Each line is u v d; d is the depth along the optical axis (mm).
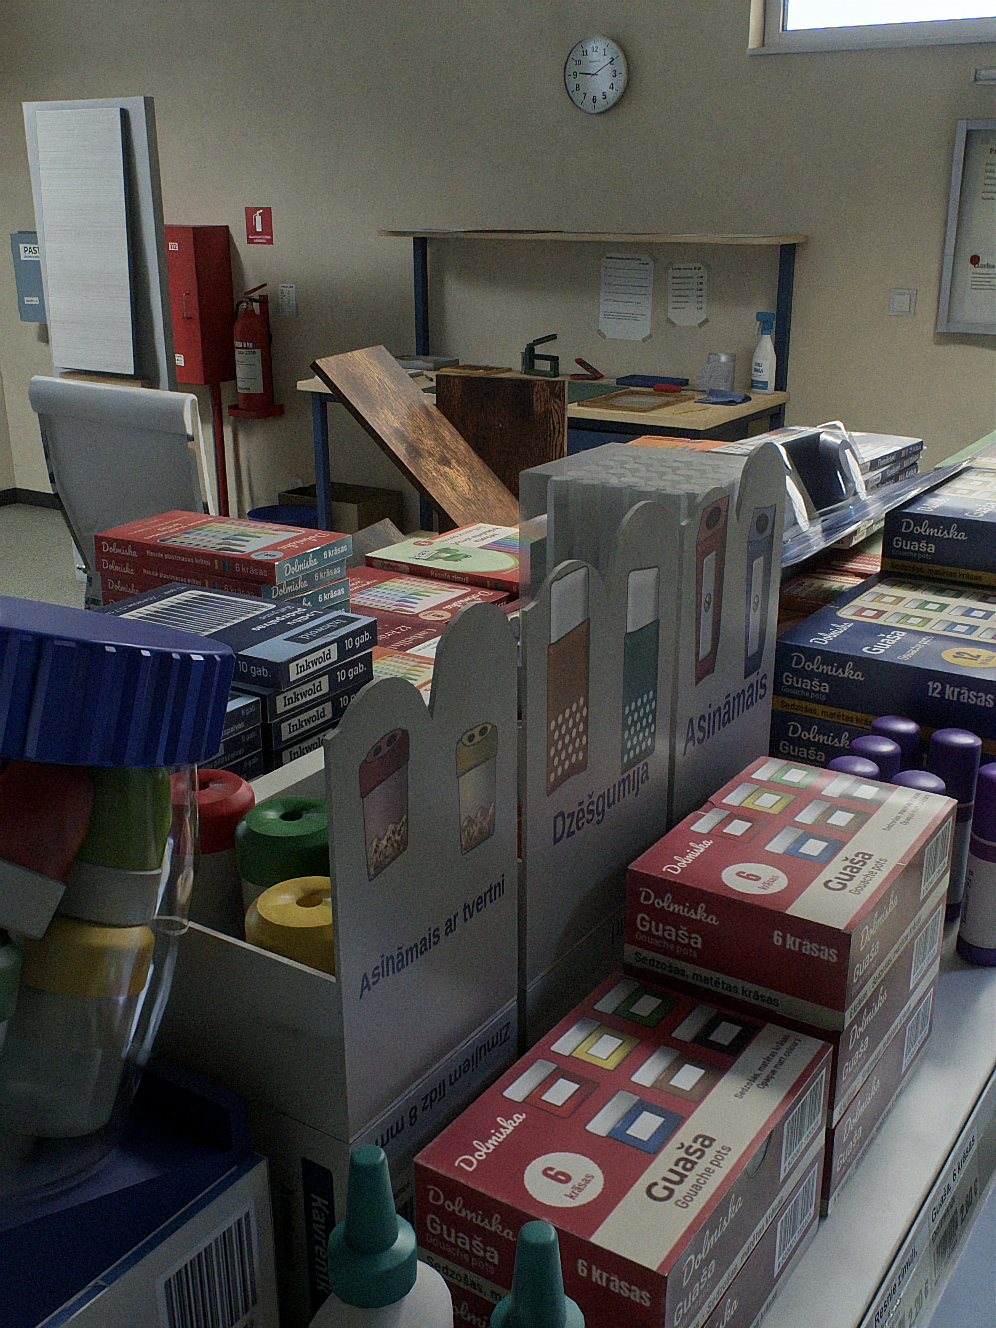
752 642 603
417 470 2296
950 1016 621
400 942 411
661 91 4655
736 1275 422
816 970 471
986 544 839
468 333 5360
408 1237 353
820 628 768
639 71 4677
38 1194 352
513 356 5277
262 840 467
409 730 394
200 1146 398
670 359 4918
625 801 524
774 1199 442
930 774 633
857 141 4348
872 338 4499
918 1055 582
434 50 5088
